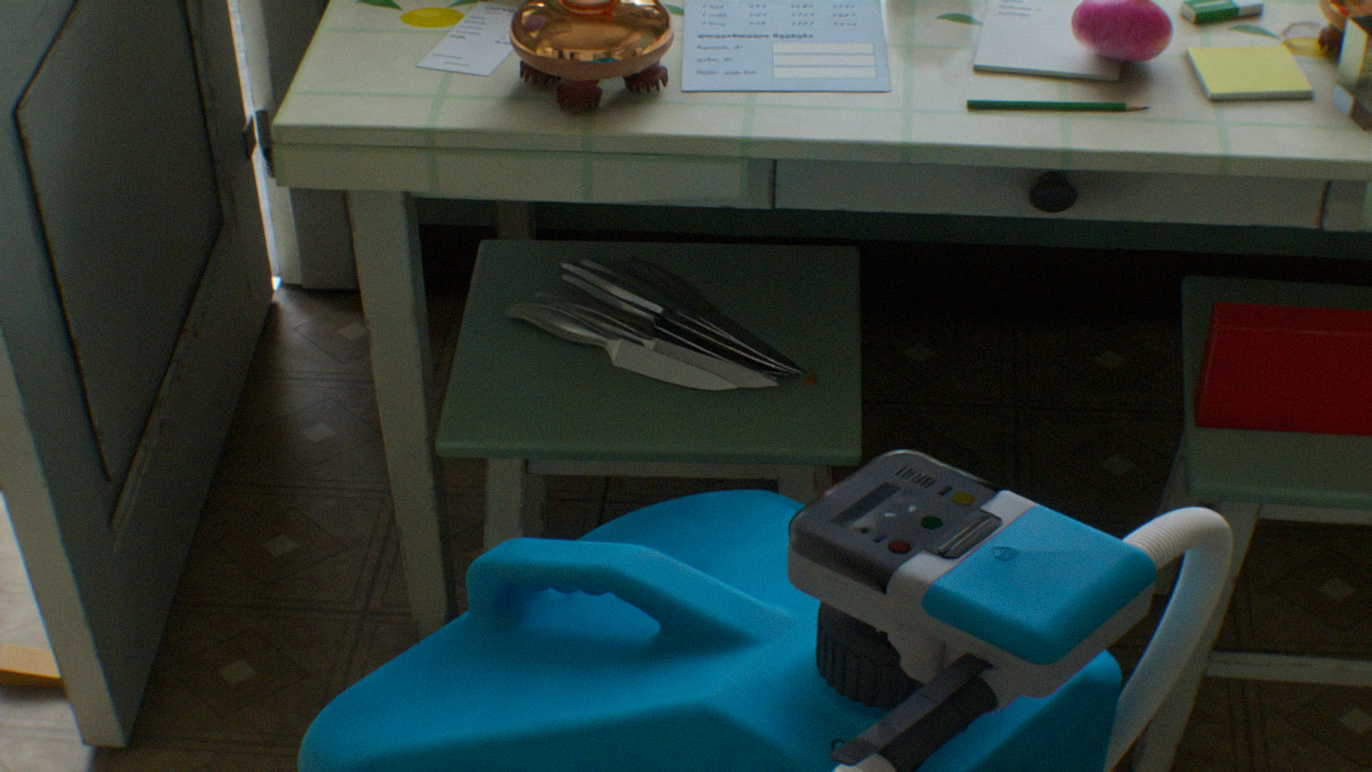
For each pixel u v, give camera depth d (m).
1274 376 1.907
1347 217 1.852
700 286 2.124
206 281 2.502
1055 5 1.940
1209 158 1.763
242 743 2.225
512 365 2.031
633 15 1.781
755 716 1.408
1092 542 1.300
